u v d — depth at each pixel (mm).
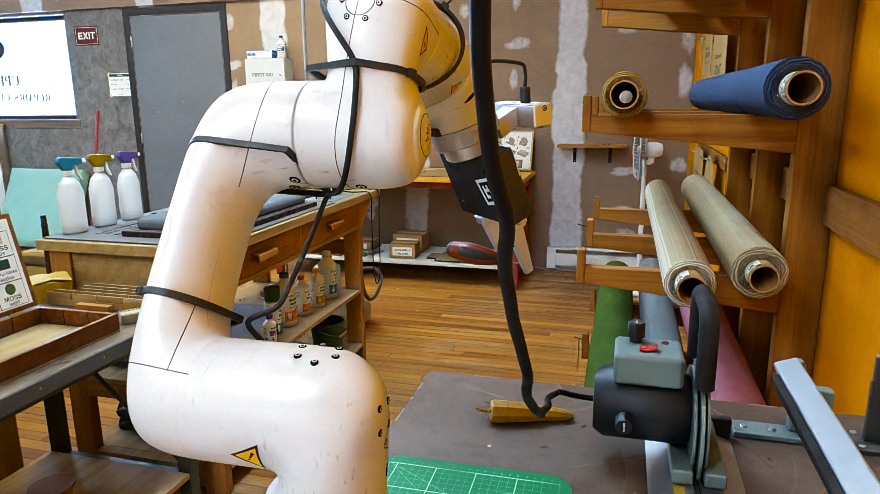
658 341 813
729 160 2318
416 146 457
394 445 865
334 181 473
